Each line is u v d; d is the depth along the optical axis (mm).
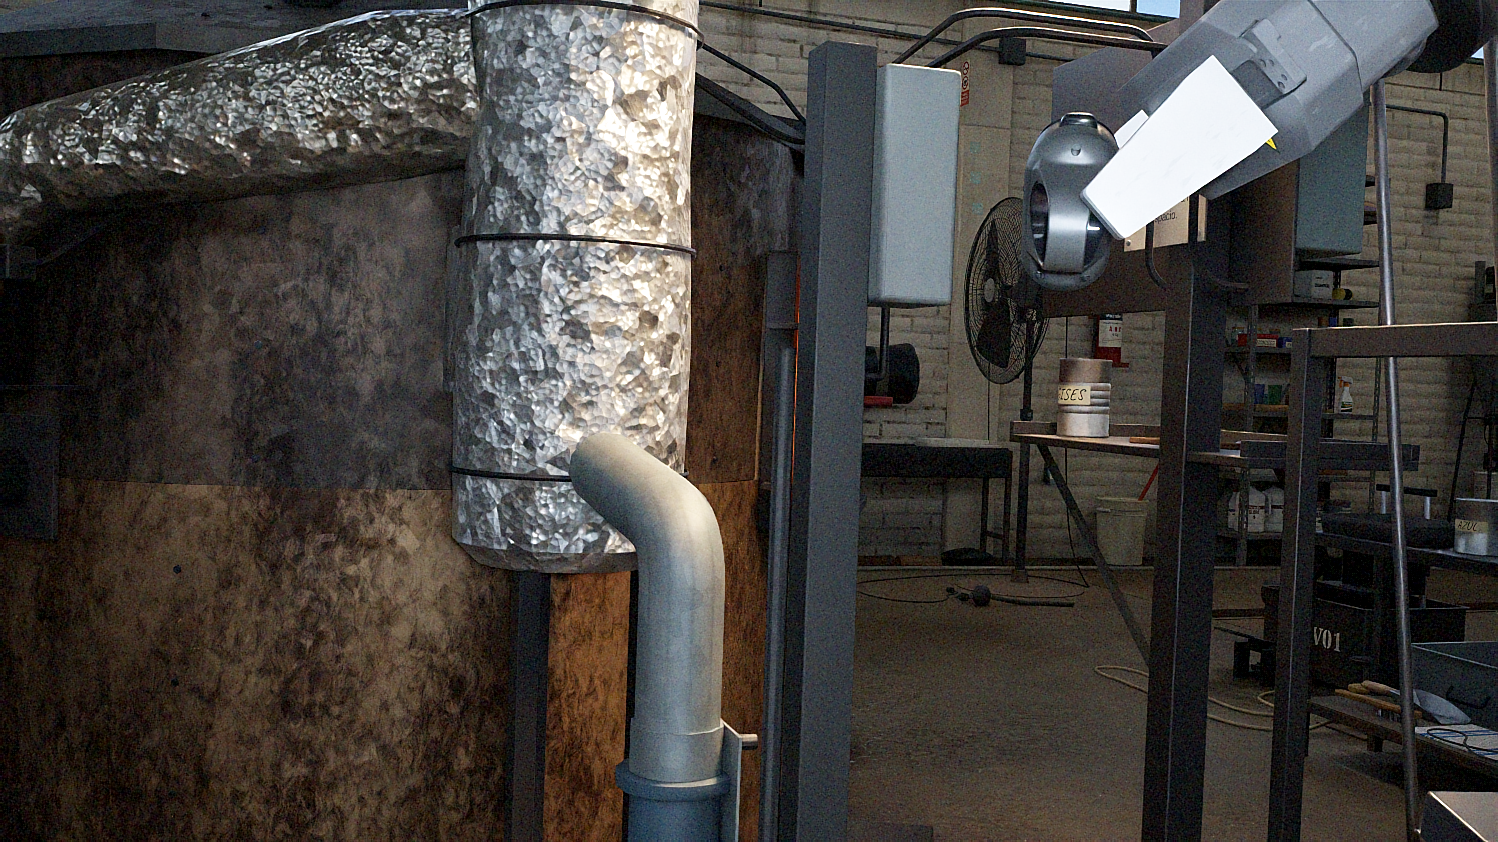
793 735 996
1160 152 432
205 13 1916
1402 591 1344
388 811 1968
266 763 1926
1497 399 8480
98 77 1905
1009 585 6613
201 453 1909
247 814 1925
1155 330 8067
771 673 987
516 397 1701
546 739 2061
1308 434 1404
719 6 7091
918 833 2859
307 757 1934
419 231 1943
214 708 1921
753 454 2397
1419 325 1261
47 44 1918
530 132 1697
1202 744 1577
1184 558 1559
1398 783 3485
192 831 1924
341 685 1942
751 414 2381
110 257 1908
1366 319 8516
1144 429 2013
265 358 1907
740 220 2300
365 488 1940
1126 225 432
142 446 1913
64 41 1908
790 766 1000
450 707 1993
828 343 975
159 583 1914
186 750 1921
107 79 1902
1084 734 3867
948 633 5372
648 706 1436
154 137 1730
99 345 1917
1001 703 4211
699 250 2218
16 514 1947
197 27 1863
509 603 2024
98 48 1888
